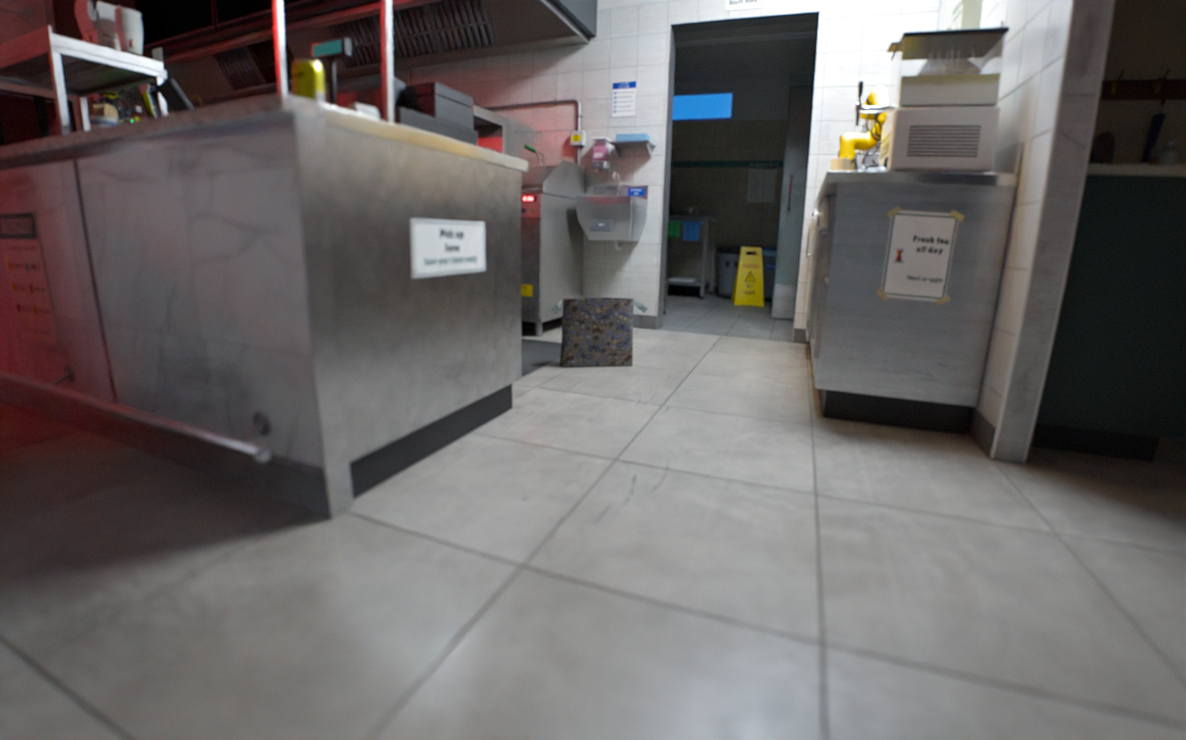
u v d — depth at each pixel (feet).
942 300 5.531
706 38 14.878
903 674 2.434
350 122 3.507
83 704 2.091
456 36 11.694
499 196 5.444
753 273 17.109
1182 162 7.938
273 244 3.379
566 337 8.267
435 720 2.160
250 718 2.098
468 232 4.988
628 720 2.197
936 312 5.587
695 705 2.278
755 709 2.254
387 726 2.115
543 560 3.364
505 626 2.754
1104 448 5.125
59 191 4.343
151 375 4.308
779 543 3.599
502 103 12.370
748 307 16.774
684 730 2.149
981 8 5.895
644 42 10.867
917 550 3.497
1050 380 5.193
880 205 5.583
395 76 13.330
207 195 3.547
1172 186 4.478
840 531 3.751
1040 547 3.505
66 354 4.884
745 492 4.355
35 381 4.749
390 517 3.801
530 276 10.479
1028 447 4.933
